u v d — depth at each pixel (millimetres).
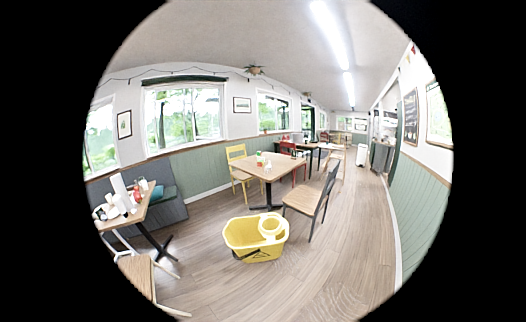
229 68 1581
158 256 399
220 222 1218
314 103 4581
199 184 1660
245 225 871
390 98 1610
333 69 1511
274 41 940
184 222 1074
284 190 1984
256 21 531
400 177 799
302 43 928
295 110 3433
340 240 804
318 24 478
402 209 520
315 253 743
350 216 1100
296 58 1384
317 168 2882
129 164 661
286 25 596
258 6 306
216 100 2561
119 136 462
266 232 667
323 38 709
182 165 1399
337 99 3788
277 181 2335
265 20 521
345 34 479
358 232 804
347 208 1268
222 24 484
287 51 1189
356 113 5425
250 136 2328
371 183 1719
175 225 966
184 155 1406
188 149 1442
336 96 3394
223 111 1809
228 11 314
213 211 1413
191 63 1042
